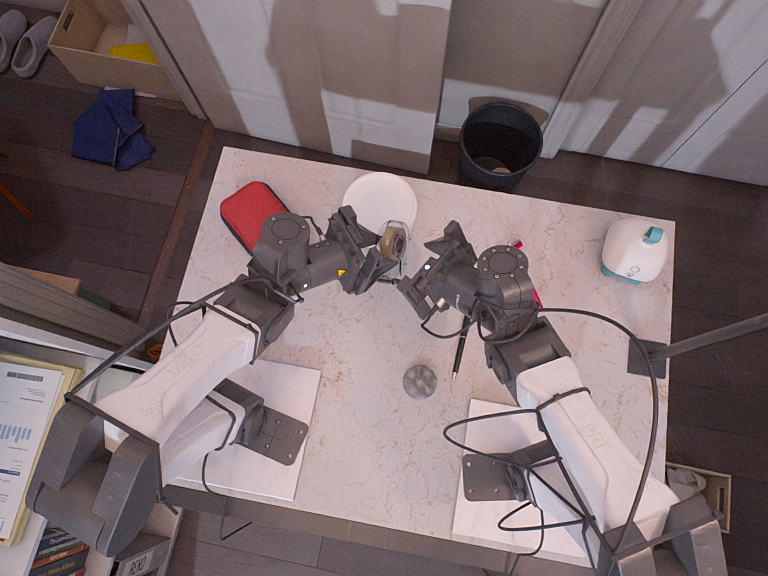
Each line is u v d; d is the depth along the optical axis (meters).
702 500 0.433
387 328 0.908
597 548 0.509
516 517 0.818
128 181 1.899
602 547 0.439
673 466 1.536
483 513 0.819
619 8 1.260
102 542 0.458
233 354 0.582
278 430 0.842
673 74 1.478
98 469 0.489
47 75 2.019
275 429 0.843
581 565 0.809
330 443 0.857
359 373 0.887
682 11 1.286
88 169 1.911
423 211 0.967
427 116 1.561
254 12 1.325
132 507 0.468
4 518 0.883
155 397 0.495
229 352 0.572
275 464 0.838
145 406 0.485
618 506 0.446
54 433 0.455
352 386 0.882
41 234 1.843
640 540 0.420
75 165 1.916
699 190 1.894
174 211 1.865
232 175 0.986
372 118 1.646
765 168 1.788
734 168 1.823
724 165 1.819
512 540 0.809
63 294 1.299
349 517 0.827
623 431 0.863
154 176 1.904
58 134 1.950
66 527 0.467
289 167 0.991
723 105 1.549
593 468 0.477
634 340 0.453
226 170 0.989
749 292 1.792
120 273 1.805
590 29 1.349
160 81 1.886
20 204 1.799
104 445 0.498
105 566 1.181
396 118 1.615
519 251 0.601
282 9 1.287
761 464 1.642
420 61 1.344
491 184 1.675
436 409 0.872
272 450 0.834
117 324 1.562
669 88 1.531
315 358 0.894
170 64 1.679
